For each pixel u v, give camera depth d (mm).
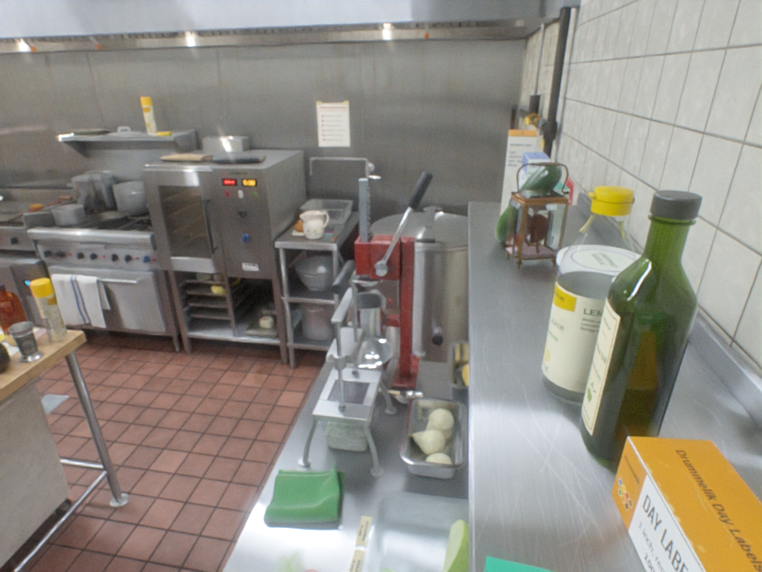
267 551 989
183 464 2421
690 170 699
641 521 358
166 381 3089
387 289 2708
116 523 2101
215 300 3358
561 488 421
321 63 3042
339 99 3116
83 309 3255
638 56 942
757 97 549
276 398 2913
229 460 2444
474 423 502
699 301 650
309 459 1222
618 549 366
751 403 503
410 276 1375
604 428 434
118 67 3293
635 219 905
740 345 551
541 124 1774
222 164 2781
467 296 2802
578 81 1436
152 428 2674
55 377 3145
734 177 585
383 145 3190
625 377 407
